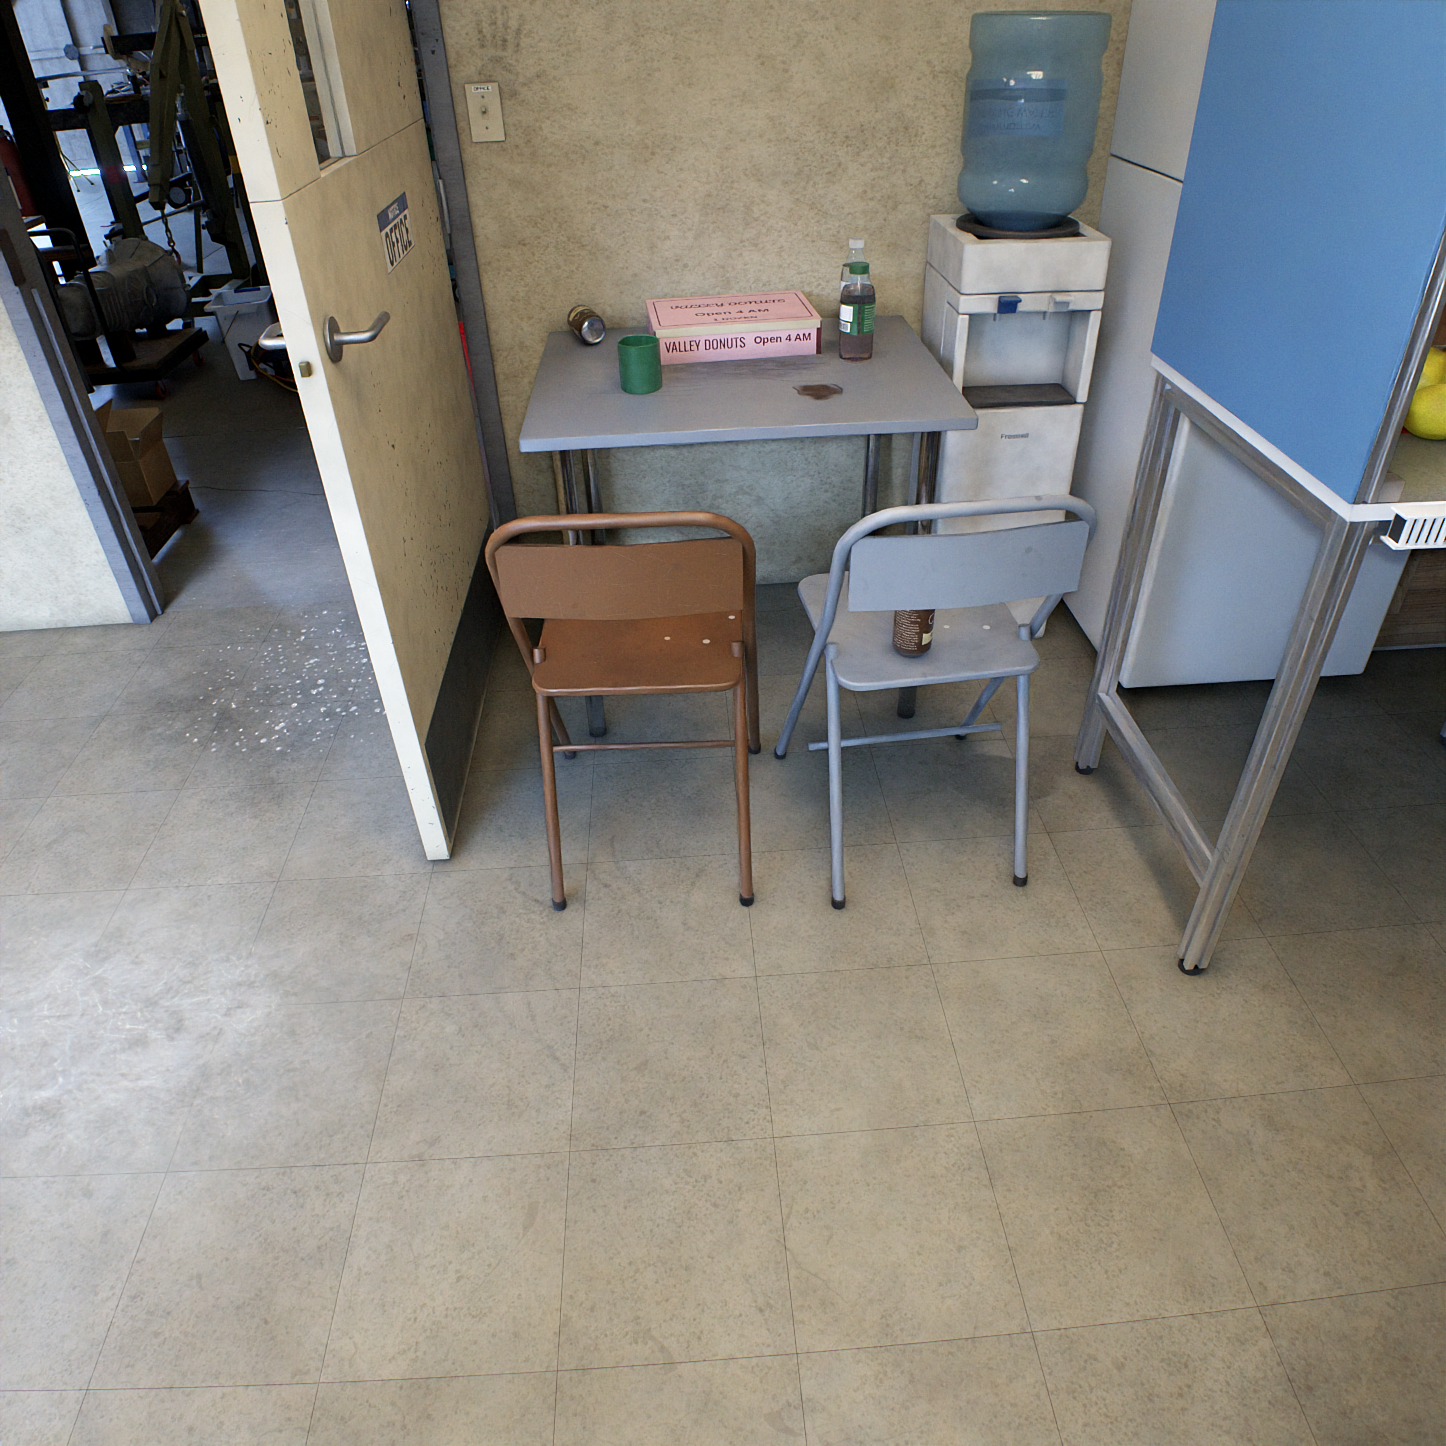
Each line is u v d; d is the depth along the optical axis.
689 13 2.036
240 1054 1.644
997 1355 1.248
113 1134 1.528
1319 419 1.225
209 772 2.246
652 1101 1.560
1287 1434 1.157
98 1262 1.366
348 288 1.546
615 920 1.862
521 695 2.450
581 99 2.119
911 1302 1.305
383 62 1.793
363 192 1.643
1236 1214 1.379
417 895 1.926
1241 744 2.215
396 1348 1.275
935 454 1.952
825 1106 1.544
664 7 2.027
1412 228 1.034
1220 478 2.025
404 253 1.889
